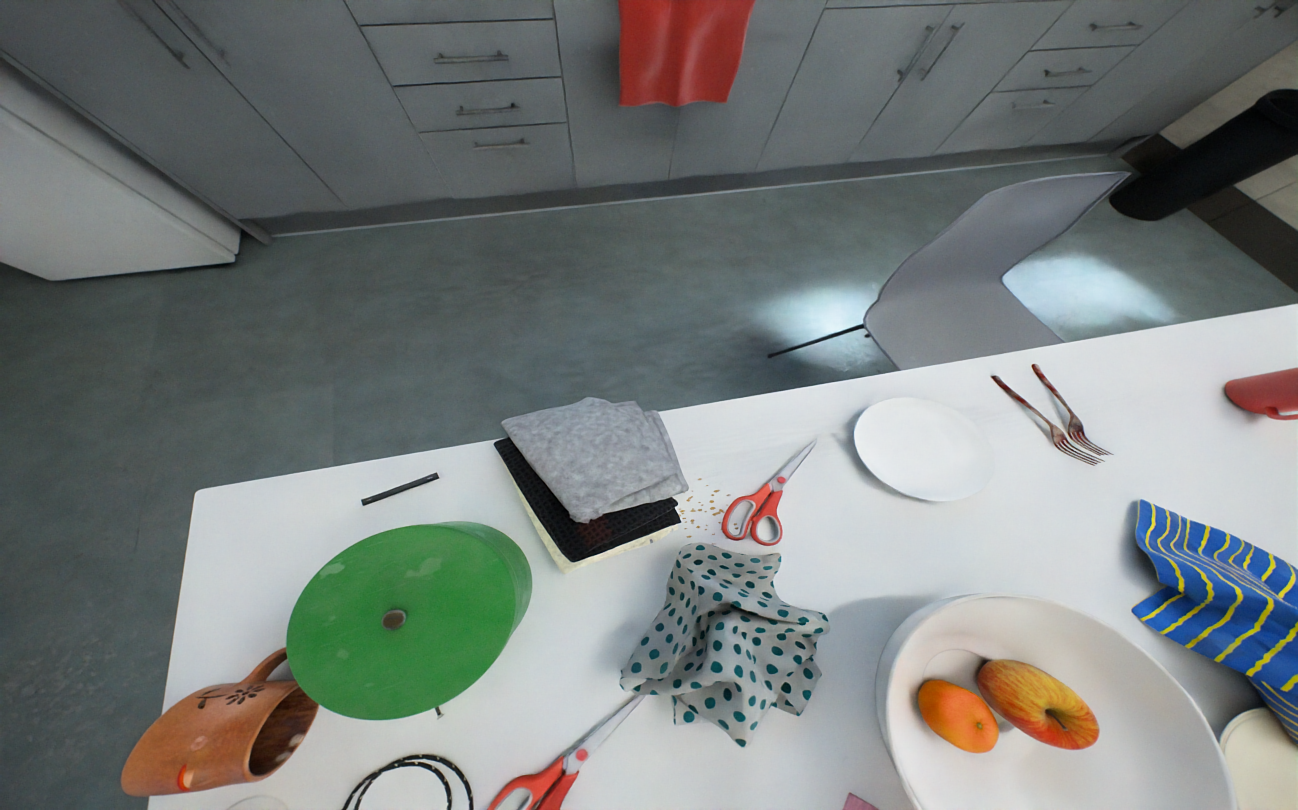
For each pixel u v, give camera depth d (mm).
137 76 934
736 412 522
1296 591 440
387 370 1302
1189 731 325
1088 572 454
